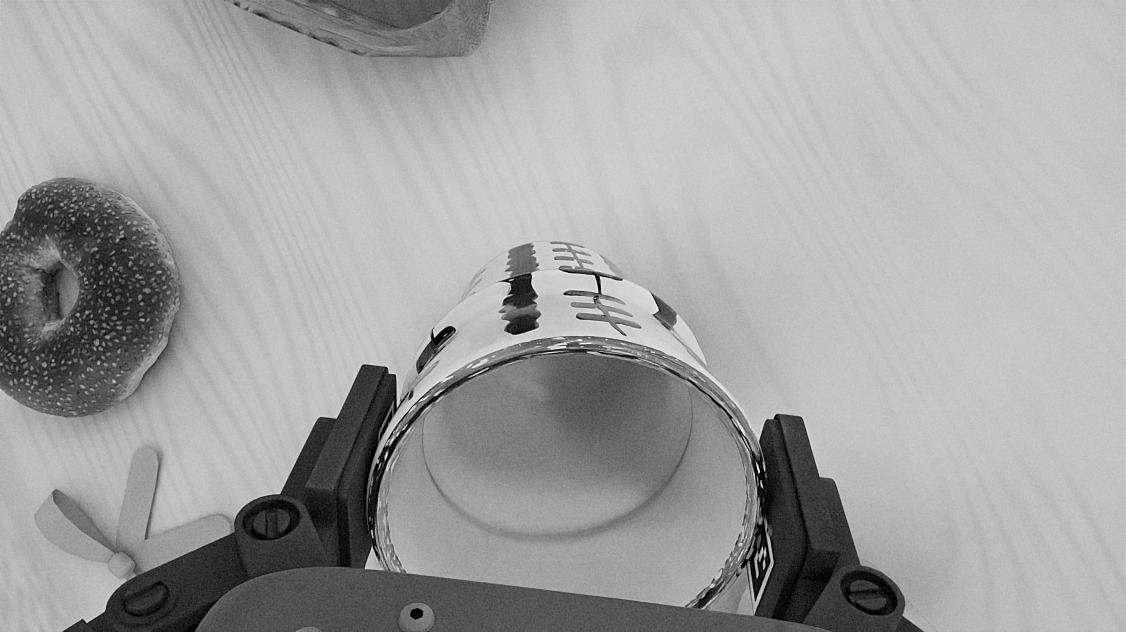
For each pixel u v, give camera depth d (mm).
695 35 353
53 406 364
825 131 345
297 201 376
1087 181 331
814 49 346
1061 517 332
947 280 338
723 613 116
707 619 114
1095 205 331
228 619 109
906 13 341
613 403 238
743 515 168
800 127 346
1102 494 330
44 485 392
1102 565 329
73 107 392
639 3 356
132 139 388
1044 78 334
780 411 347
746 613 309
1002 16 336
